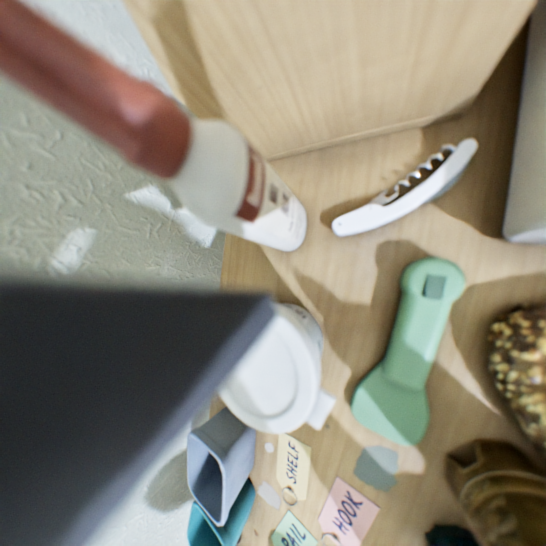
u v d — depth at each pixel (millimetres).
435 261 106
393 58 84
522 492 77
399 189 132
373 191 142
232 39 84
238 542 222
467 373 111
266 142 164
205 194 73
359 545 146
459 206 113
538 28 76
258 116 133
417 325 111
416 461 125
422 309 110
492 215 104
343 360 156
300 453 179
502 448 96
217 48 88
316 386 96
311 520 173
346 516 152
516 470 85
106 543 188
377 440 140
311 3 68
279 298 192
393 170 133
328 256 163
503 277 101
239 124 143
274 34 80
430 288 107
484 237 106
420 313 110
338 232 145
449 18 66
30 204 111
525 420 84
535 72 76
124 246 169
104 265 157
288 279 186
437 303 105
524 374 82
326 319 165
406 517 127
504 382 91
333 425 161
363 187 146
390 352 123
